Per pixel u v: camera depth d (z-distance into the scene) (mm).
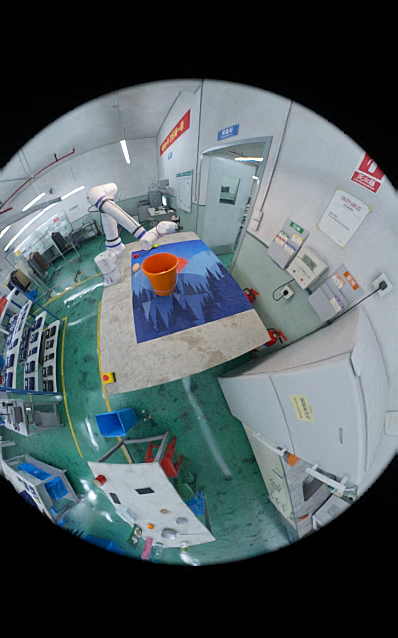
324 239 325
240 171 879
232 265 1365
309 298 558
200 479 710
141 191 2817
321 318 497
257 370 671
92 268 2385
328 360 188
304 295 627
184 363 722
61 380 1158
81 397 1117
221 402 1267
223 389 1230
